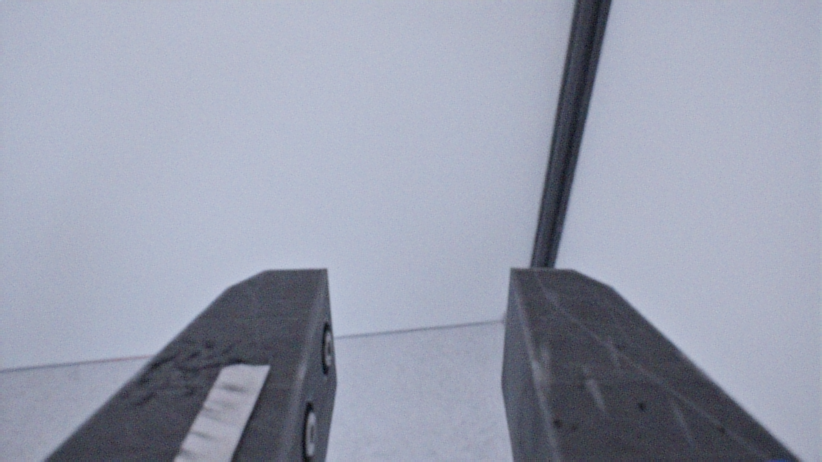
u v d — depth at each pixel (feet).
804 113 0.847
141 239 1.848
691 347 1.206
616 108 1.454
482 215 1.931
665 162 1.244
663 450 0.228
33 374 2.184
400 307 2.195
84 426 0.242
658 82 1.244
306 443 0.265
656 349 0.275
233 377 0.261
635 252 1.421
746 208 0.994
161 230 1.833
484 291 2.184
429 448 1.961
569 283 0.319
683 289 1.218
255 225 1.859
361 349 2.233
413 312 2.222
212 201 1.779
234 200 1.785
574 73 1.541
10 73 1.453
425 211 1.894
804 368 0.892
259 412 0.246
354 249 1.973
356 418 2.040
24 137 1.572
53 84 1.483
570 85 1.565
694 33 1.099
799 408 0.910
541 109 1.684
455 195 1.863
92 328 2.096
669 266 1.266
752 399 1.023
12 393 2.131
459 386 2.118
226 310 0.304
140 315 2.077
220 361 0.272
